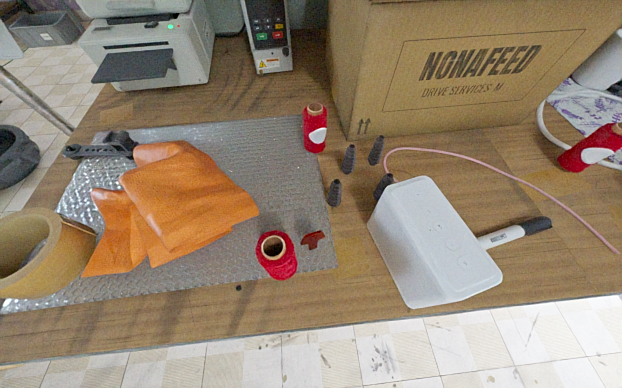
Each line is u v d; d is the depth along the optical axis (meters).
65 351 0.238
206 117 0.435
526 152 0.387
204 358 0.876
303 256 0.292
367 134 0.388
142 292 0.269
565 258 0.291
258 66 0.485
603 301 0.984
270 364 0.866
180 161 0.295
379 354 0.883
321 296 0.267
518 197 0.340
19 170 1.277
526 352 0.887
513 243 0.301
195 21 0.451
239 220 0.296
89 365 0.865
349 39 0.311
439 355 0.882
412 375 0.849
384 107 0.343
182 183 0.286
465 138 0.405
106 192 0.281
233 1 0.571
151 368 0.860
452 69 0.304
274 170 0.366
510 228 0.297
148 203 0.247
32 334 0.246
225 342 0.904
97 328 0.249
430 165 0.372
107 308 0.260
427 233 0.206
